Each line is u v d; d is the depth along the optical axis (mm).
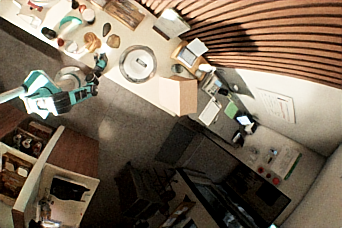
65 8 635
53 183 978
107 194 2438
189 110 969
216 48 921
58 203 1126
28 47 1092
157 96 1206
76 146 1502
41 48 1187
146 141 2369
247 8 430
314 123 758
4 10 396
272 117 1345
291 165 1304
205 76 1297
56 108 486
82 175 1173
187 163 3061
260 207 3245
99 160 2107
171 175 2973
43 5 517
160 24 902
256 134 1912
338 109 444
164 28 934
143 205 1793
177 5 696
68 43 698
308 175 1085
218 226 1661
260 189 3527
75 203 1225
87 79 712
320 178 759
